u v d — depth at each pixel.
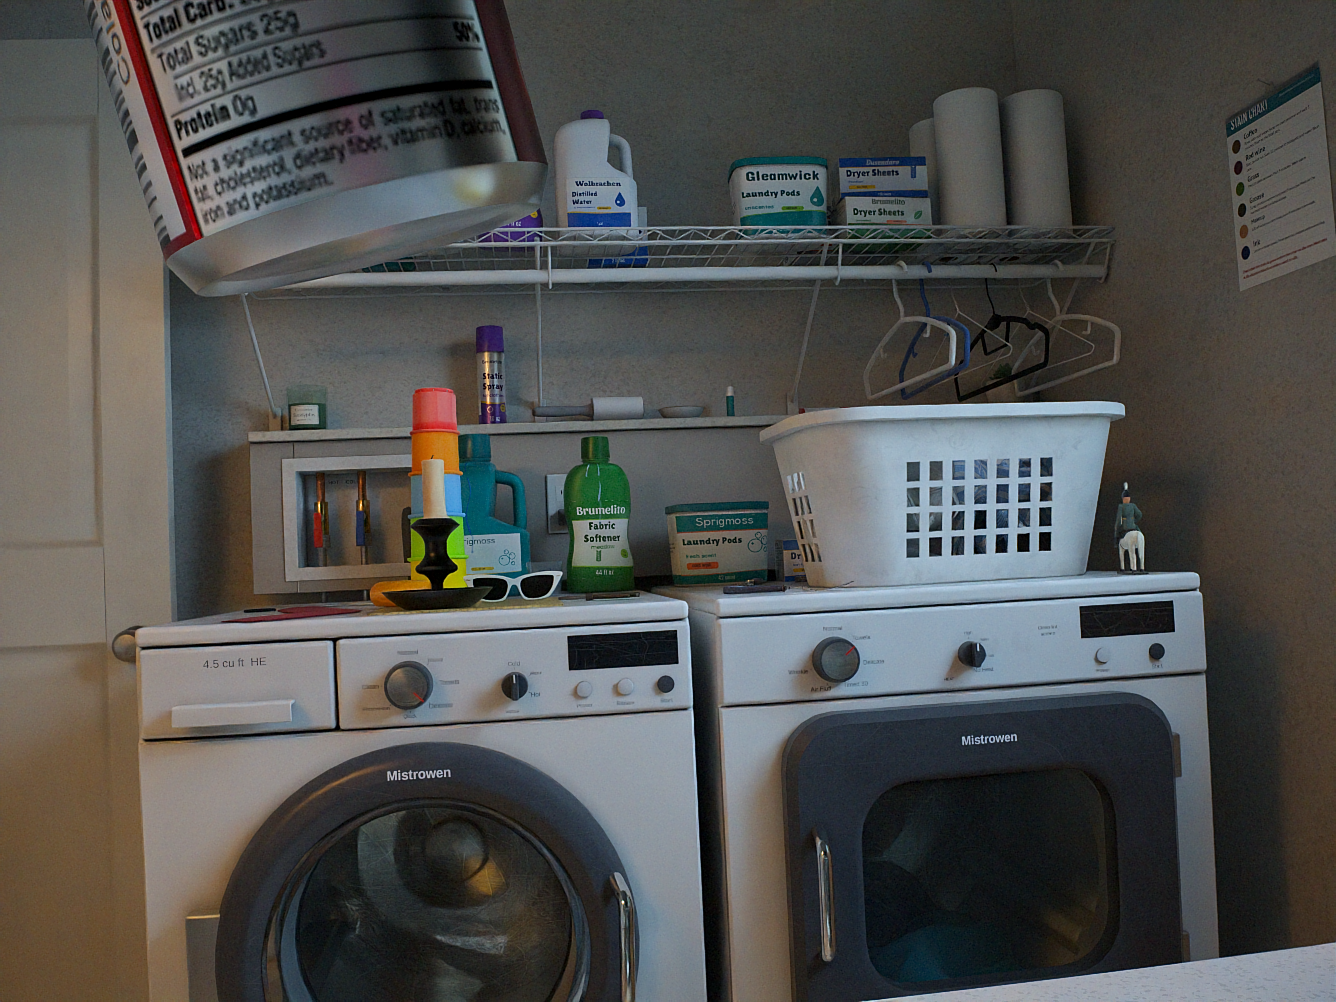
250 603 2.169
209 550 2.164
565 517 1.962
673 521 2.008
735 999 1.398
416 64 0.161
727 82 2.348
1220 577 1.792
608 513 1.940
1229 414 1.751
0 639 1.902
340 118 0.157
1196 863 1.487
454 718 1.365
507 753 1.376
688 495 2.190
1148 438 1.988
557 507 2.150
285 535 2.084
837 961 1.372
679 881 1.395
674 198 2.321
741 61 2.355
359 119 0.158
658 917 1.390
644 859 1.391
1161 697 1.492
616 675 1.393
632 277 1.969
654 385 2.295
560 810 1.337
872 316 2.363
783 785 1.404
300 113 0.156
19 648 1.907
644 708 1.397
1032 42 2.353
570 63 2.307
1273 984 0.301
